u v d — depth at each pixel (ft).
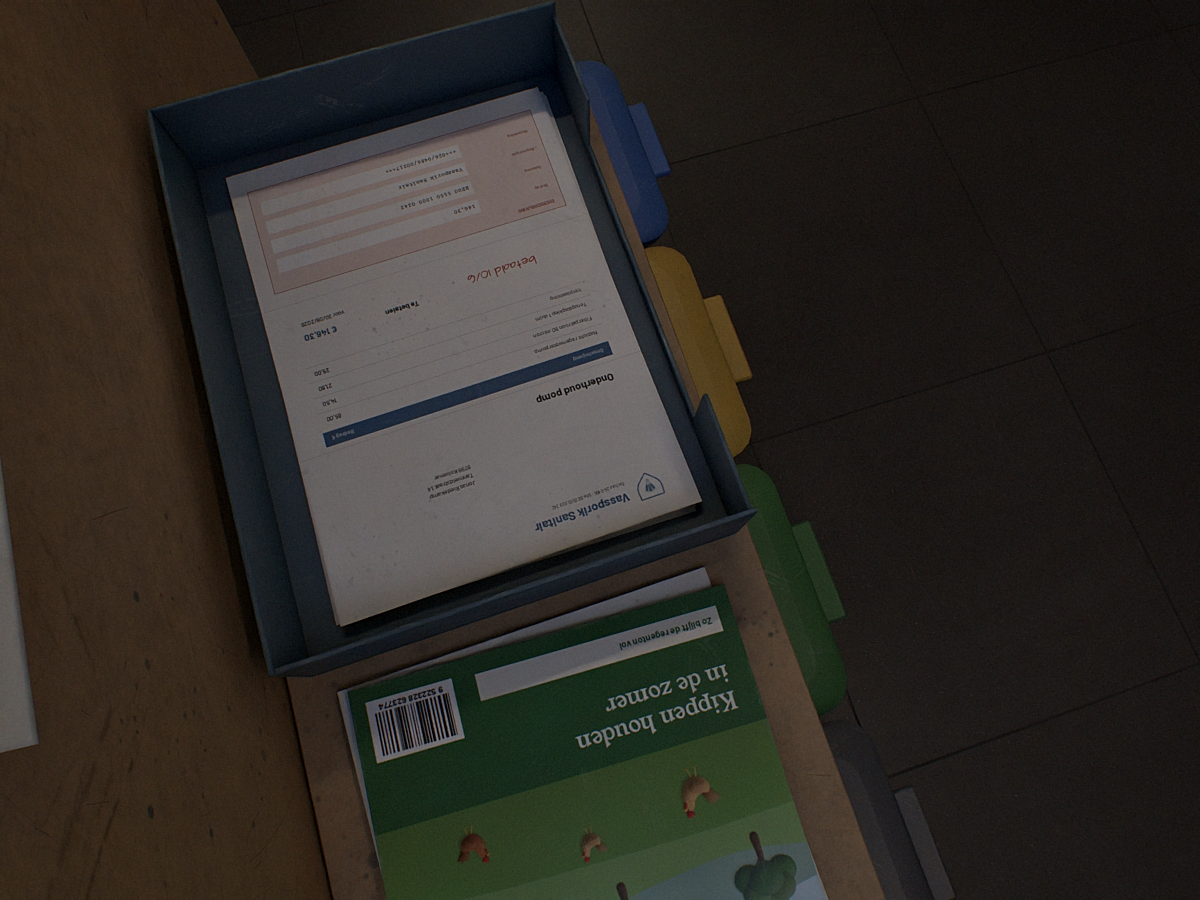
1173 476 4.918
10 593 0.731
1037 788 4.424
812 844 1.398
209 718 1.149
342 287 1.659
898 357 5.114
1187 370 5.110
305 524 1.533
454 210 1.706
